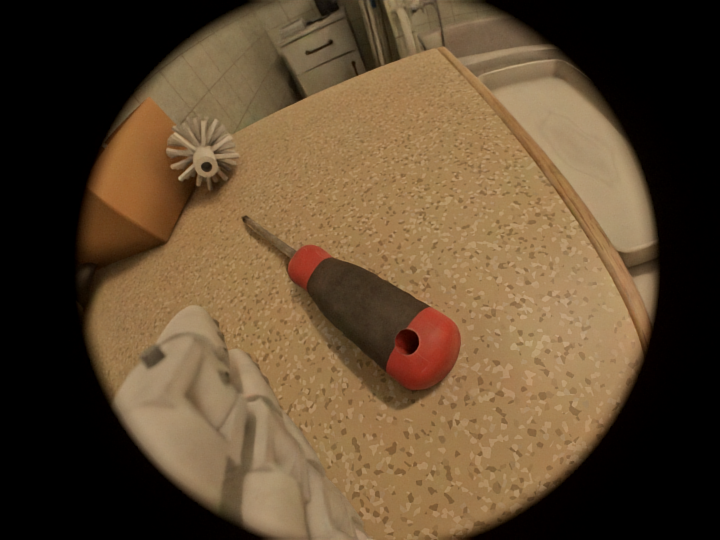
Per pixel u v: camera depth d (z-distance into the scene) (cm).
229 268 19.9
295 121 30.6
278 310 15.9
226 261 20.5
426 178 17.3
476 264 12.9
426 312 9.3
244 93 93.7
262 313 16.2
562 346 9.7
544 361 9.7
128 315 22.3
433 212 15.6
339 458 10.4
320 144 25.0
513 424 9.0
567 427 8.2
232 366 6.4
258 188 24.8
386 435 10.3
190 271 21.8
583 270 10.8
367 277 11.3
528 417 8.9
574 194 12.9
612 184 17.0
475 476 8.5
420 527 8.1
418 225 15.5
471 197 15.2
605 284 10.2
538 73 25.6
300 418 11.9
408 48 79.8
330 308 11.4
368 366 12.2
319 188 21.1
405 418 10.5
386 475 9.5
